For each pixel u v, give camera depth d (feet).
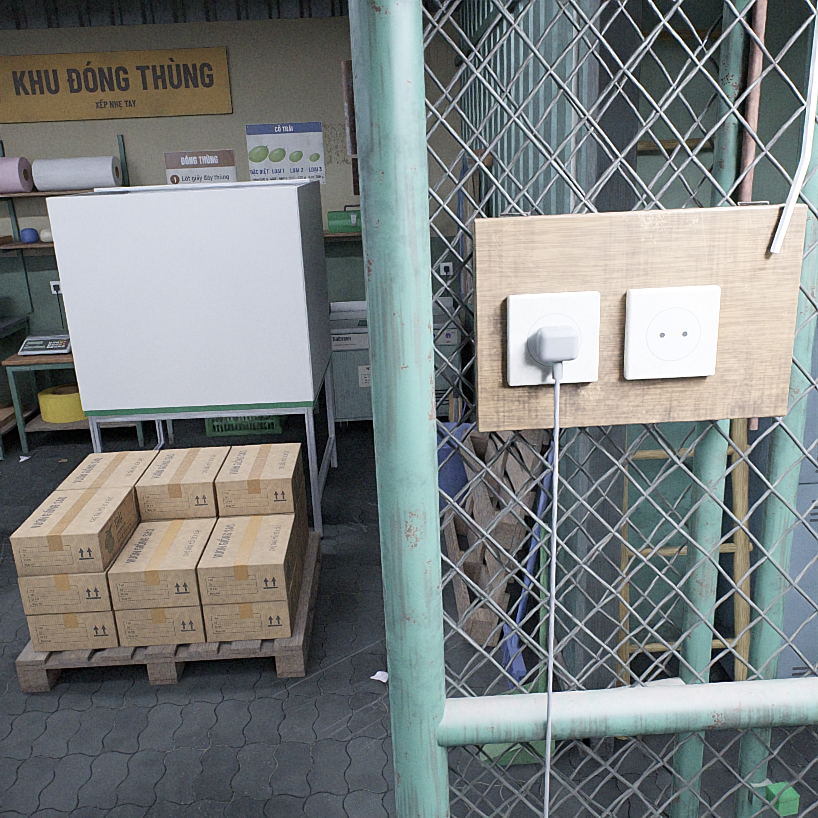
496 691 9.037
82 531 9.027
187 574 9.166
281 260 11.398
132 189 12.824
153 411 12.075
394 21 2.107
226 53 16.891
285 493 10.355
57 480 15.713
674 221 2.378
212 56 16.896
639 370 2.470
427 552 2.581
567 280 2.419
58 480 15.711
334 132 17.492
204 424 18.668
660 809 3.133
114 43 16.820
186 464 10.886
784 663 8.174
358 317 17.816
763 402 2.556
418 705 2.734
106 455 11.364
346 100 2.407
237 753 8.269
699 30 7.502
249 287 11.509
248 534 9.902
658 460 9.028
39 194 16.723
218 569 9.169
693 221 2.380
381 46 2.123
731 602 8.951
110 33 16.761
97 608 9.248
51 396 17.510
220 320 11.649
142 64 16.895
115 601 9.237
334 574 11.720
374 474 15.312
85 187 16.956
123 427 18.713
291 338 11.735
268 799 7.658
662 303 2.410
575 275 2.415
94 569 9.117
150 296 11.539
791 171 8.144
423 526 2.548
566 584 8.787
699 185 2.806
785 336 2.494
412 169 2.230
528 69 9.455
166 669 9.351
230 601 9.295
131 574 9.142
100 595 9.200
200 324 11.665
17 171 16.653
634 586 3.225
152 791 7.819
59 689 9.411
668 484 9.120
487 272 2.404
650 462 9.032
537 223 2.366
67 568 9.100
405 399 2.411
